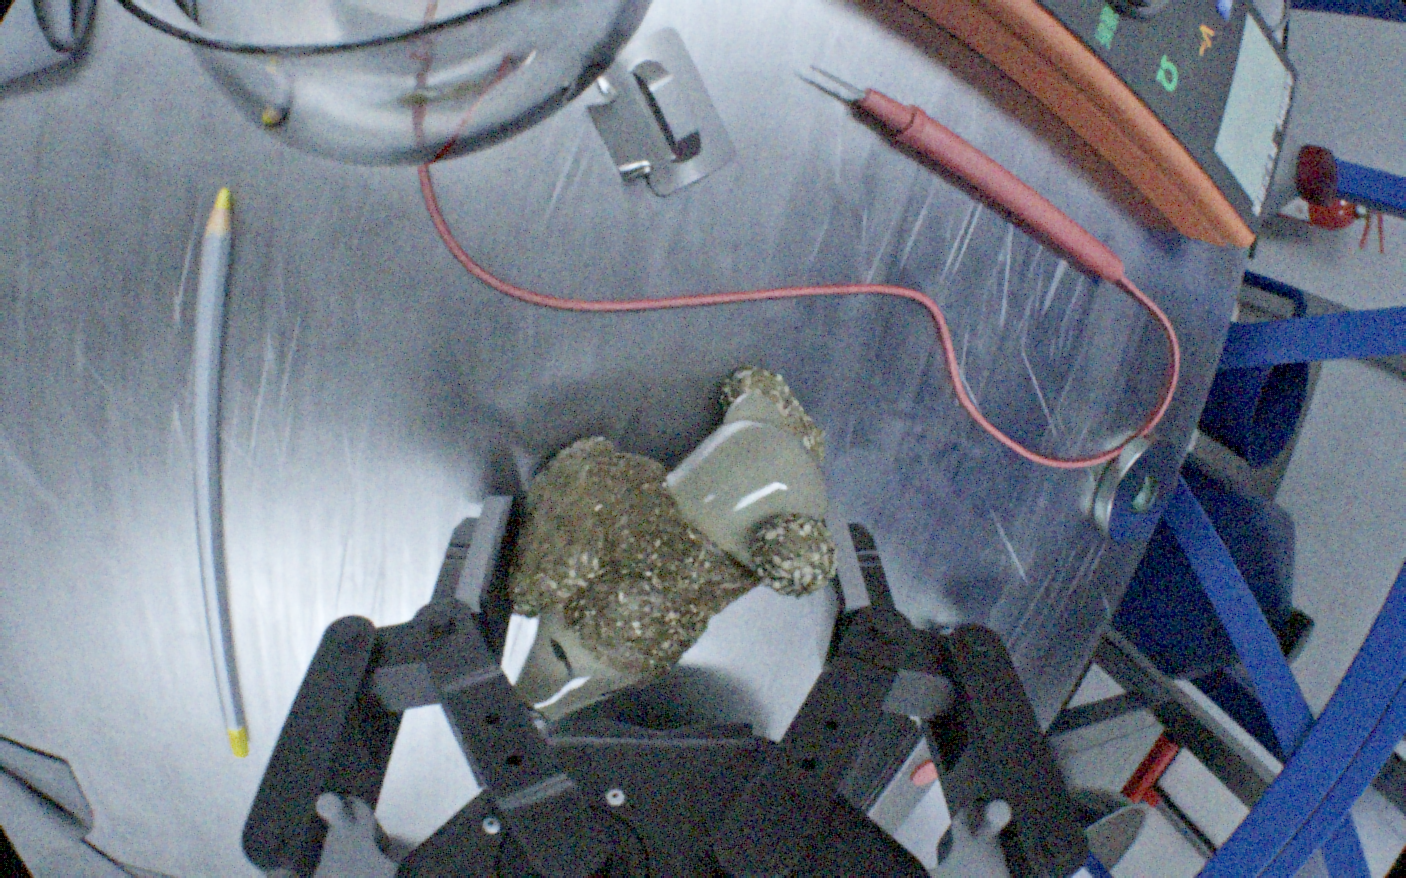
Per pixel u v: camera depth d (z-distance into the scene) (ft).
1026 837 0.306
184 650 0.542
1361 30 3.061
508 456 0.582
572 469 0.554
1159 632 1.663
